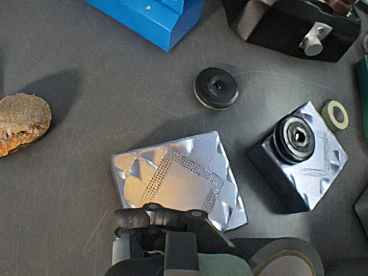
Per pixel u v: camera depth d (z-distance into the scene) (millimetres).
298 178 333
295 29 411
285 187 341
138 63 374
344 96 490
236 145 375
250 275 130
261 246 235
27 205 271
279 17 391
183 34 406
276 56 461
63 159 302
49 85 325
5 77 308
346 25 411
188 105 374
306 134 333
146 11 349
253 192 359
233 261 131
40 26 348
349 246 378
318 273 238
